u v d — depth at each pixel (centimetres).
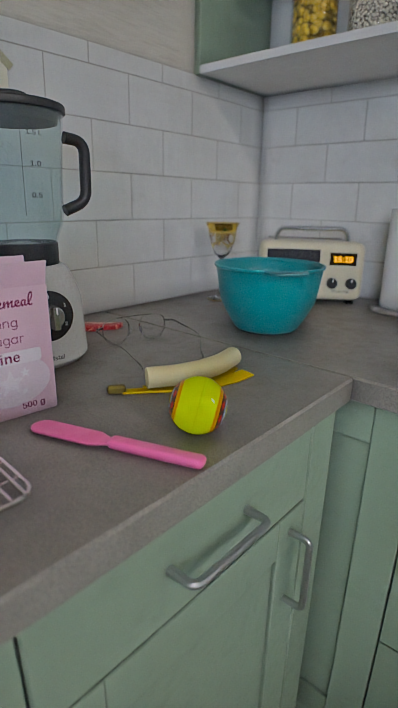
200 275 124.3
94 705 40.0
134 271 106.3
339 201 120.4
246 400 57.1
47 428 47.8
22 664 32.9
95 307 100.1
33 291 49.0
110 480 40.1
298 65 97.8
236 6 109.7
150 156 102.1
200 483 41.3
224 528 50.5
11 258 51.8
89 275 97.1
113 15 87.8
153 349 76.3
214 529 48.9
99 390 59.3
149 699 48.1
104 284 100.6
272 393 59.3
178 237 114.7
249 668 67.7
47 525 34.3
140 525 36.1
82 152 67.1
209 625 53.2
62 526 34.2
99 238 96.8
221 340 82.0
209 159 116.7
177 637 48.3
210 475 42.2
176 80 102.7
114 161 95.2
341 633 80.5
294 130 124.1
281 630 72.4
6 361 48.8
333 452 73.8
